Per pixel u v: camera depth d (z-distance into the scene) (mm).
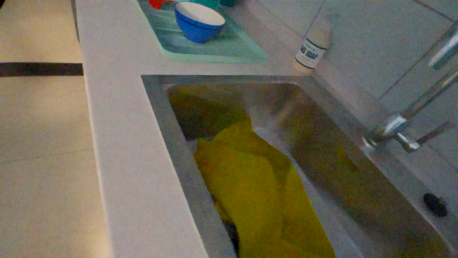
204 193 237
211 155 422
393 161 423
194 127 466
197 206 224
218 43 512
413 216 354
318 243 419
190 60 409
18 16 1068
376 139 419
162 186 228
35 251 777
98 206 955
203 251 199
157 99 313
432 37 404
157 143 263
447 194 412
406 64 446
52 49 1266
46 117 1160
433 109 420
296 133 546
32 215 848
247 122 554
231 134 544
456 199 403
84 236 863
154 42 423
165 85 352
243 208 338
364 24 502
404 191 367
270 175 419
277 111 570
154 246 188
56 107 1224
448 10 375
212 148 434
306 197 477
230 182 367
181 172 245
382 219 398
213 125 495
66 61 1354
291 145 567
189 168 253
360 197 428
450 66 389
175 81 357
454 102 392
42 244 799
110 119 263
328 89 561
